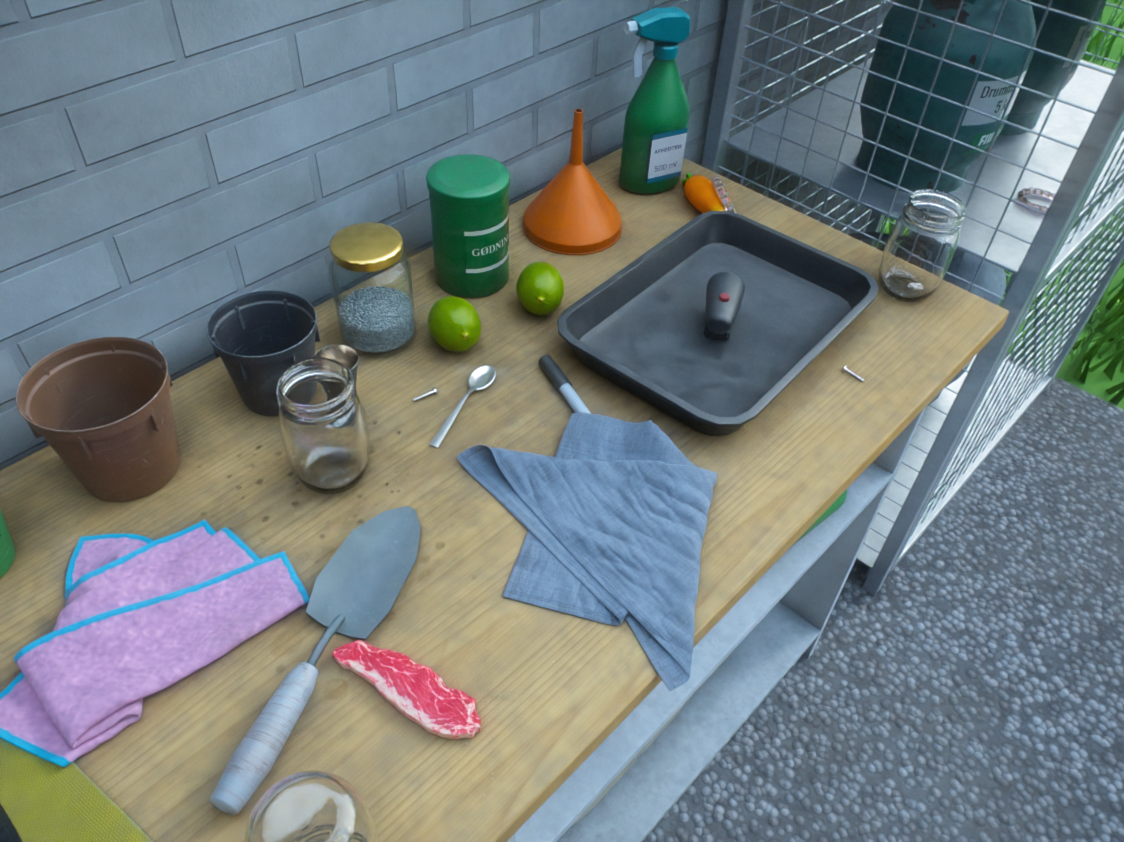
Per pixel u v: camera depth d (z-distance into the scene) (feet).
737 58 4.833
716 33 4.827
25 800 2.218
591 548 2.804
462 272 3.604
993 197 4.915
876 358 3.524
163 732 2.360
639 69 3.921
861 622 6.043
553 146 4.306
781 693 5.656
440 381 3.343
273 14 2.903
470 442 3.130
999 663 5.861
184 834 2.182
